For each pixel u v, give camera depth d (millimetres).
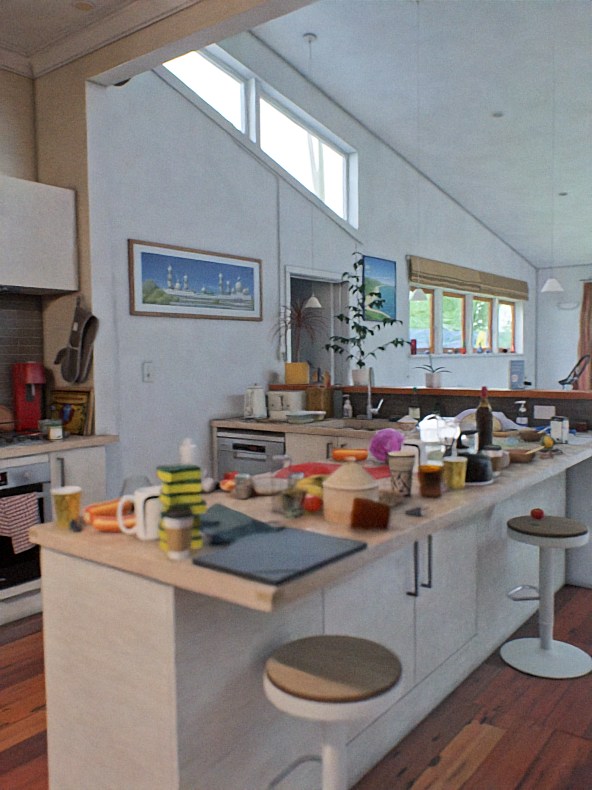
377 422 4406
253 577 1333
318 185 18413
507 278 8929
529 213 7829
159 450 4278
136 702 1572
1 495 3299
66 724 1758
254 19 3075
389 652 1678
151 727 1543
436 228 7319
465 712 2508
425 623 2459
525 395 3928
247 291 4882
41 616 3487
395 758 2229
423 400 4366
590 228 8126
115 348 3988
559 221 7992
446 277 7420
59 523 1766
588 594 3706
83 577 1676
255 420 4578
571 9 4307
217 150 4624
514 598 2917
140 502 1622
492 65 4991
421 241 7048
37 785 2111
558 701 2579
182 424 4429
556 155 6323
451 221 7615
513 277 9226
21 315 3989
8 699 2644
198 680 1542
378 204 6338
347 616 2038
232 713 1637
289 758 1824
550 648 2914
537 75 5065
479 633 2871
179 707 1497
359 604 2091
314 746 1916
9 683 2774
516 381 4026
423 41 4781
